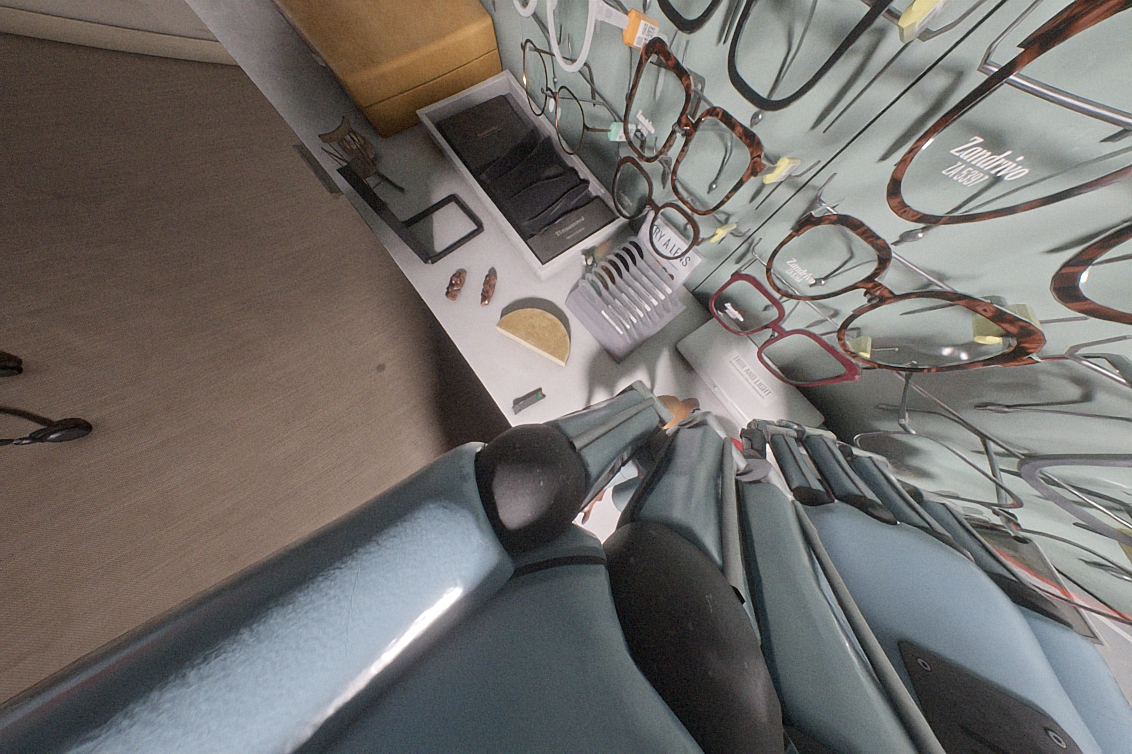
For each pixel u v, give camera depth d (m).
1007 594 0.147
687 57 0.279
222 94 1.452
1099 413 0.235
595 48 0.355
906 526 0.156
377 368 1.155
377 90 0.459
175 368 1.129
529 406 0.383
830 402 0.377
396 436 1.088
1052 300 0.213
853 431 0.380
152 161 1.342
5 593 0.973
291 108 0.504
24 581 0.978
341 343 1.177
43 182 1.288
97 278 1.204
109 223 1.262
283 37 0.537
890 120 0.210
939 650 0.133
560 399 0.397
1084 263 0.117
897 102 0.205
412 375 1.153
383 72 0.450
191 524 1.006
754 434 0.214
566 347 0.391
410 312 1.227
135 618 0.953
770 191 0.261
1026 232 0.203
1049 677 0.131
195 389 1.112
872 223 0.241
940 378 0.275
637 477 0.114
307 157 0.536
